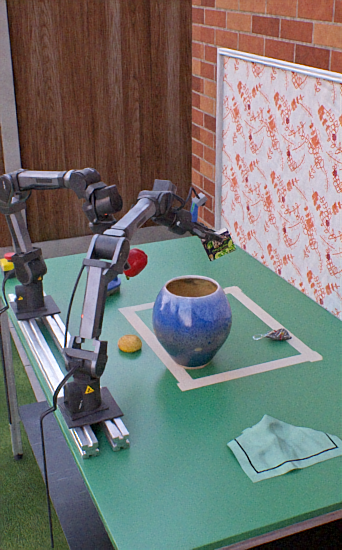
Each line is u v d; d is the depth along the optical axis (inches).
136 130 195.00
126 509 59.97
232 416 72.07
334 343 85.59
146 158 198.99
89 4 178.58
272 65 95.30
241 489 62.10
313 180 91.89
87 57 183.20
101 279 68.08
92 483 63.01
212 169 131.56
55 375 77.06
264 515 59.16
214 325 76.48
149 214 76.47
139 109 193.19
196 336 76.15
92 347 85.29
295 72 91.85
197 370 80.25
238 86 106.63
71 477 101.52
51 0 175.12
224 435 69.20
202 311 75.89
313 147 90.71
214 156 129.87
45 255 197.63
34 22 175.53
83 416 68.94
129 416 72.25
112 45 184.44
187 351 77.33
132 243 205.96
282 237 101.51
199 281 82.00
